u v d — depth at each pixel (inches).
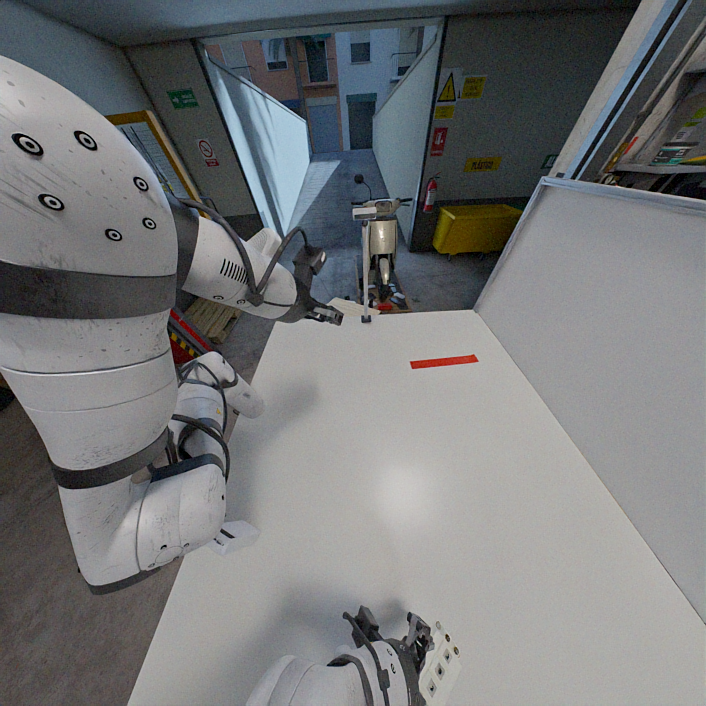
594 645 13.89
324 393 30.64
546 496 20.25
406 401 28.94
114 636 35.45
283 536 19.35
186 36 75.62
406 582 16.78
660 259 15.71
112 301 3.62
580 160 34.85
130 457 5.26
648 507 17.15
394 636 14.84
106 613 37.43
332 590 16.70
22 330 3.10
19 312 2.92
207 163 107.84
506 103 94.02
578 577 16.24
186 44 78.01
